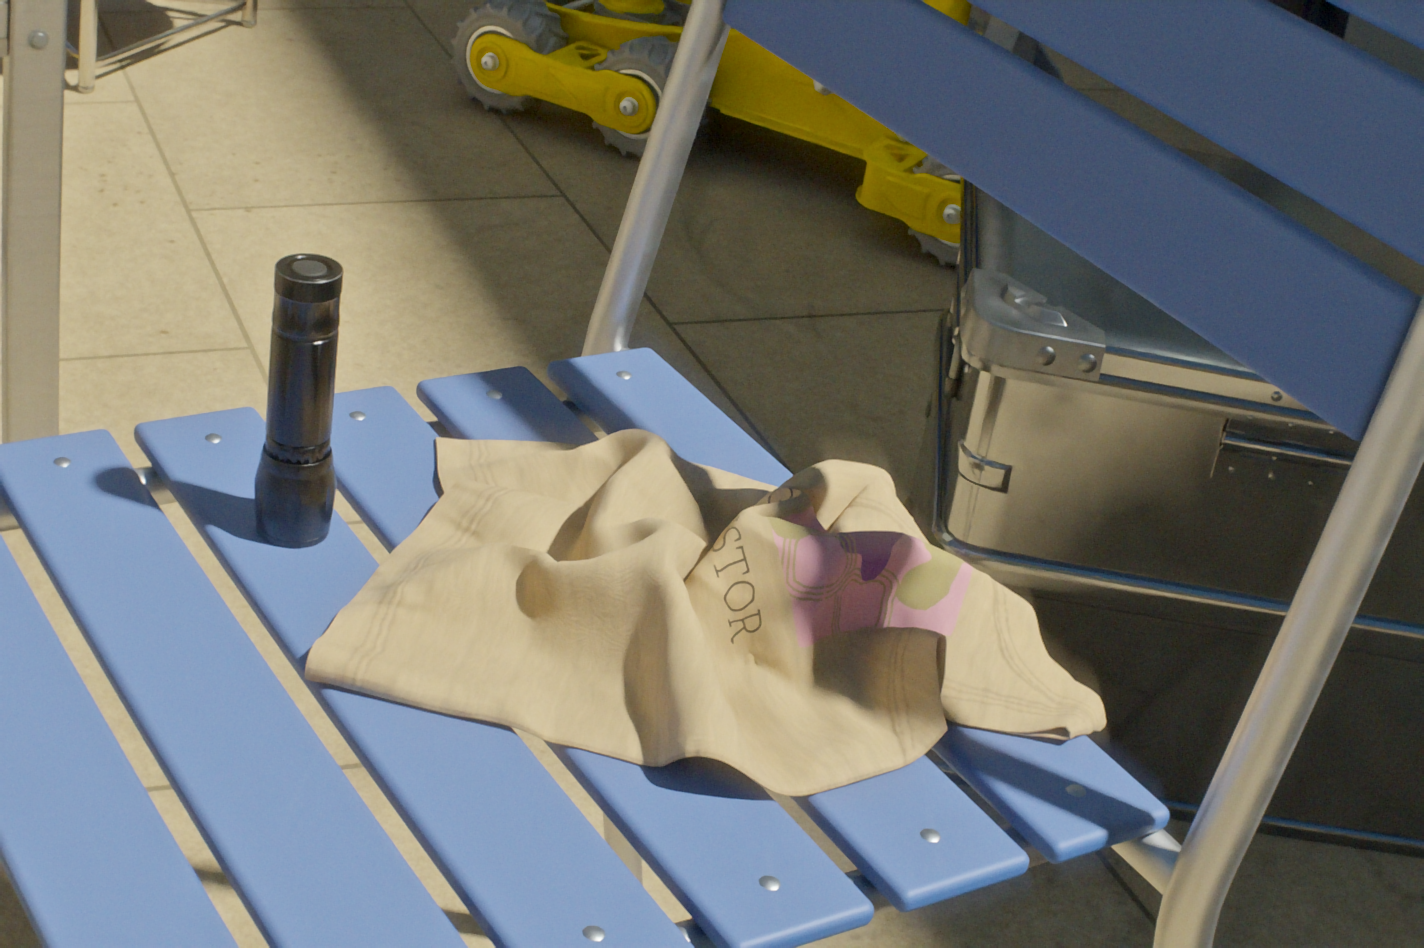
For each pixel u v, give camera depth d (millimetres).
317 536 909
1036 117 886
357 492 953
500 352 2058
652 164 1086
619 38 2542
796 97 2464
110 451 952
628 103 2452
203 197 2264
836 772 822
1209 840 802
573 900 747
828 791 819
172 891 719
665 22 2598
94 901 709
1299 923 1497
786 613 869
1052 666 905
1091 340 1411
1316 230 1649
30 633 829
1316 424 1416
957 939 1439
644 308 2180
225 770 778
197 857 1400
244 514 924
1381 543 757
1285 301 786
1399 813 1567
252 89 2539
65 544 885
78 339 1967
